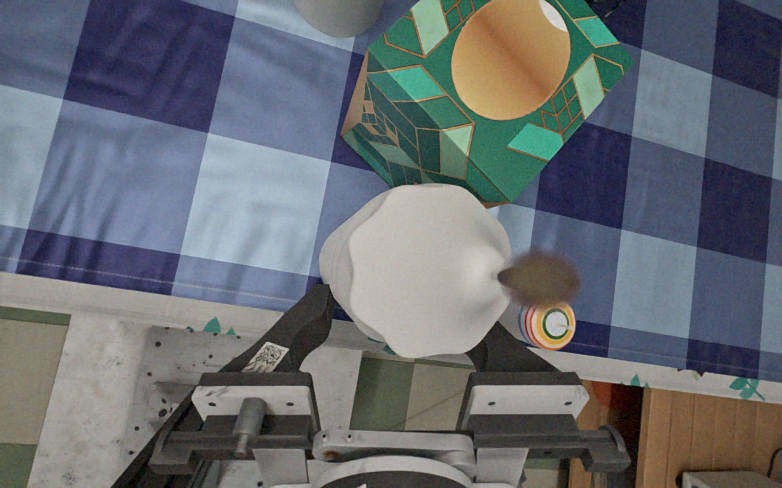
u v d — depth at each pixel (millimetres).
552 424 135
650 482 816
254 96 280
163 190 262
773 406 909
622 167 353
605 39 201
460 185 207
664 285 356
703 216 372
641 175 358
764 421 900
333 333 284
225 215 270
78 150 252
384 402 1094
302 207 283
